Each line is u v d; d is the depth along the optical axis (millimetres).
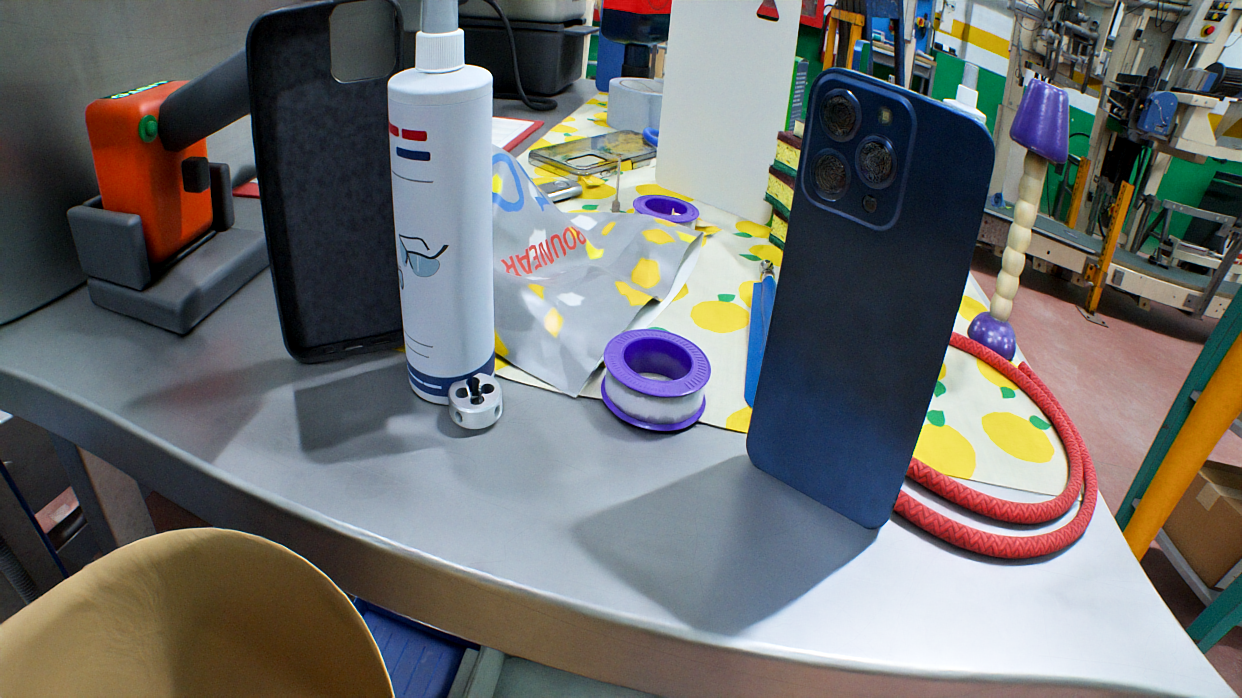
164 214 300
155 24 350
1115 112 2866
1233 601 1048
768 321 354
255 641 174
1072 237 3082
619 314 333
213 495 230
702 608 207
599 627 203
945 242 190
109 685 139
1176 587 1333
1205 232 4398
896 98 184
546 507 238
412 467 246
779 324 241
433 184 229
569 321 323
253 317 322
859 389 227
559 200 505
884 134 190
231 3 427
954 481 257
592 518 236
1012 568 226
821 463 248
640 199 474
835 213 212
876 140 191
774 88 468
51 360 260
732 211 528
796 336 238
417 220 237
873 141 191
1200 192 4488
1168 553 1231
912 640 198
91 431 245
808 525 243
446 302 254
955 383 345
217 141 457
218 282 320
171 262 316
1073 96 4511
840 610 209
